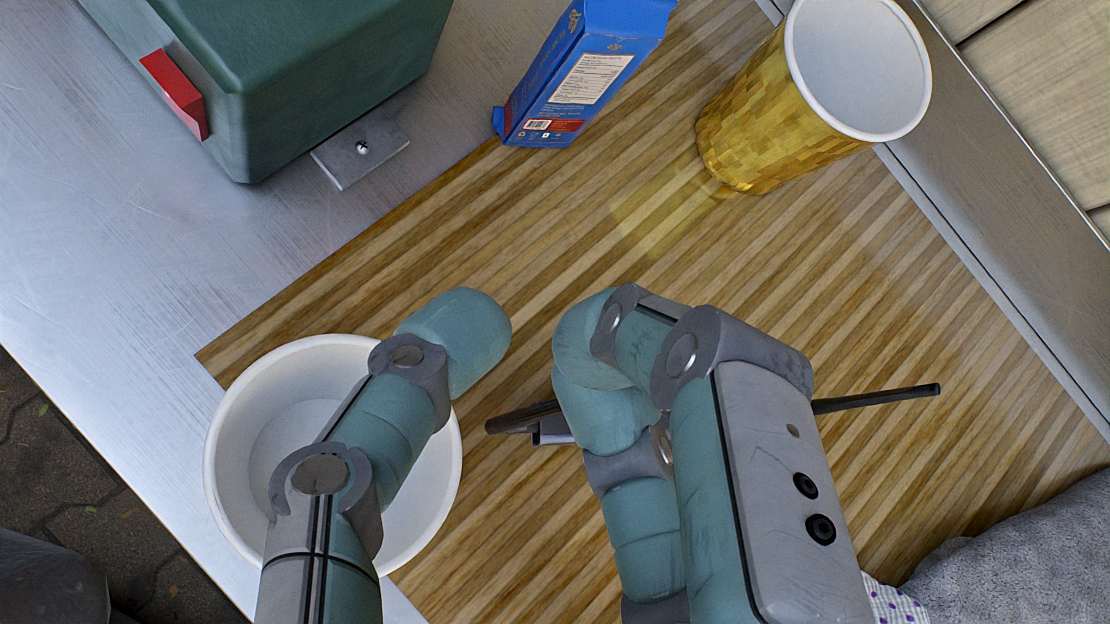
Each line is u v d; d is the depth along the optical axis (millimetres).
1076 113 393
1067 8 366
